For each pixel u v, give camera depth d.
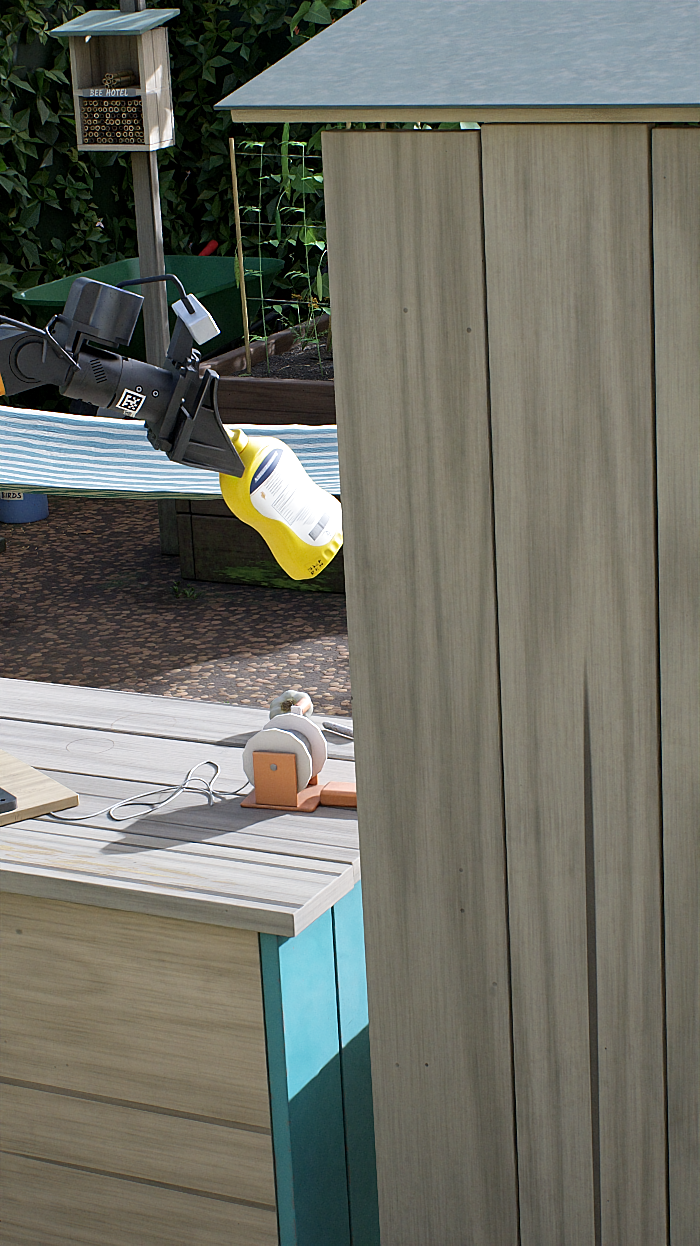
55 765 2.766
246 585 6.689
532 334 2.072
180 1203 2.528
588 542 2.102
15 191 8.119
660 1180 2.247
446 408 2.126
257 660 6.061
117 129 6.577
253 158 8.968
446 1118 2.331
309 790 2.638
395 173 2.086
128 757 2.778
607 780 2.157
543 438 2.094
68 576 6.862
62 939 2.500
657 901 2.169
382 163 2.089
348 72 2.136
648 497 2.067
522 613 2.149
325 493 2.736
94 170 8.546
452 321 2.101
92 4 8.555
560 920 2.217
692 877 2.147
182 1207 2.528
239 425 4.963
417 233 2.092
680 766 2.123
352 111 2.064
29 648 6.249
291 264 9.021
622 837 2.167
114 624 6.408
